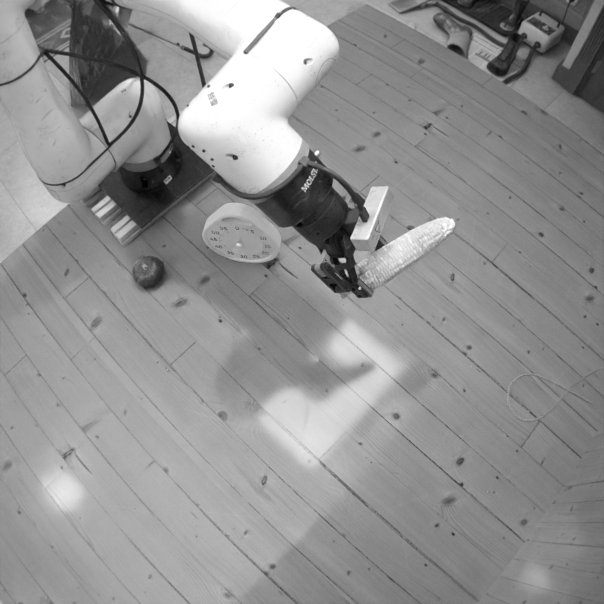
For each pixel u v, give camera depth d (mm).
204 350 992
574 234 1118
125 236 1064
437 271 1069
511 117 1277
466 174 1184
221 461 902
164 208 1078
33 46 614
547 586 631
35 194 2108
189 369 976
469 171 1188
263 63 511
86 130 861
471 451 909
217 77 520
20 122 697
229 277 1059
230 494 877
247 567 821
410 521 856
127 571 809
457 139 1232
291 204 577
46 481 873
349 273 661
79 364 975
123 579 803
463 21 2657
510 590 723
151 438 917
